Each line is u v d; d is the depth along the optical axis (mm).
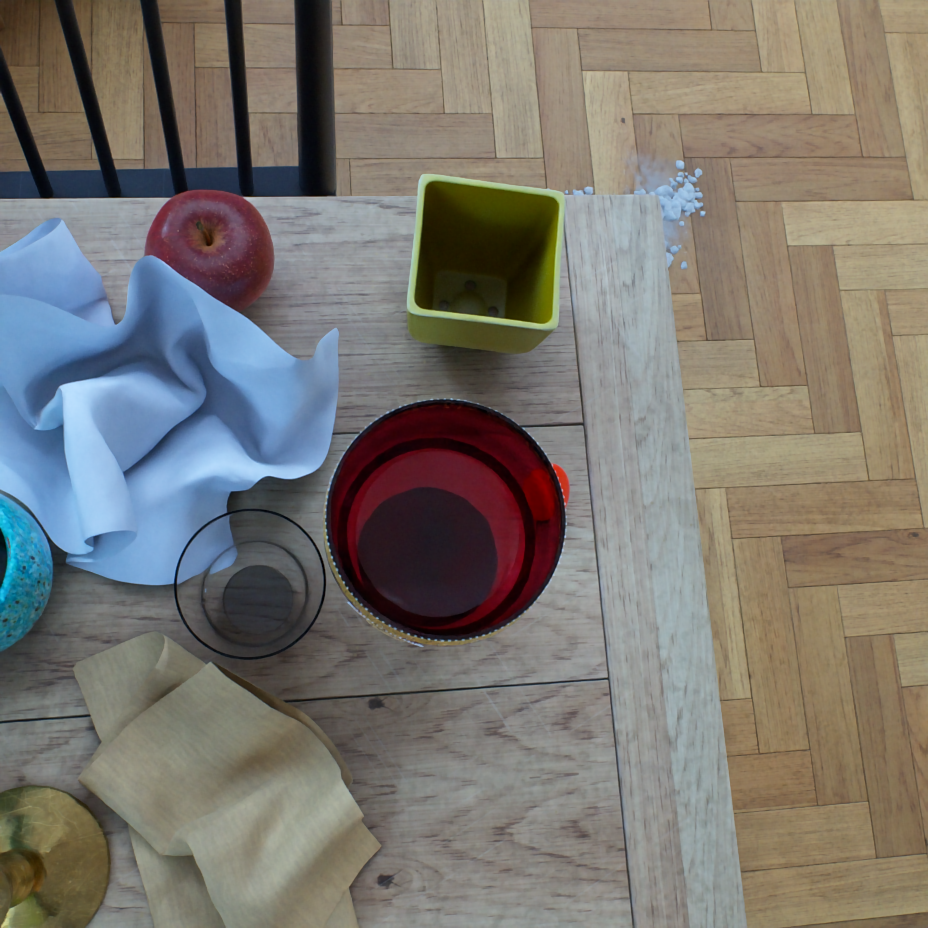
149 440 638
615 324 732
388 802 645
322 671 657
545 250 670
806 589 1496
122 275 697
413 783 649
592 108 1622
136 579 646
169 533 636
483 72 1613
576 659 678
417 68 1601
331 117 946
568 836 654
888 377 1584
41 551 597
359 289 715
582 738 668
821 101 1676
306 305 708
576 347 727
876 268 1622
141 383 623
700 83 1656
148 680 613
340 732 650
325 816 586
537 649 677
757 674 1460
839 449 1549
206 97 1548
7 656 637
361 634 665
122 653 644
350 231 723
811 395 1562
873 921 1406
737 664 1460
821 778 1440
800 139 1656
